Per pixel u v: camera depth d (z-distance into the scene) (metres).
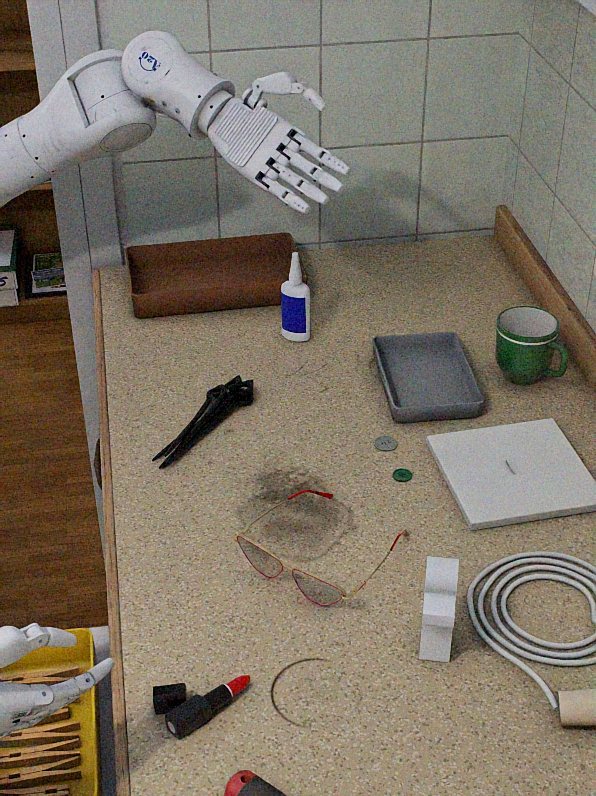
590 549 1.207
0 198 1.431
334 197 1.714
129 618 1.130
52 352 3.156
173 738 1.014
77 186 1.626
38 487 2.694
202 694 1.054
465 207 1.761
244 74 1.585
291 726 1.024
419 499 1.273
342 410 1.407
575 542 1.216
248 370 1.478
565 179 1.501
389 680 1.066
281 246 1.706
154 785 0.975
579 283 1.490
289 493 1.282
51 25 1.494
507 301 1.614
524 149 1.641
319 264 1.701
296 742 1.011
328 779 0.980
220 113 1.338
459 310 1.595
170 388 1.446
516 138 1.670
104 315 1.587
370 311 1.593
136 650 1.097
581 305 1.491
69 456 2.787
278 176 1.330
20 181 1.412
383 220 1.750
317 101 1.293
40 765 1.048
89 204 1.644
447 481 1.288
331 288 1.644
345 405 1.415
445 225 1.773
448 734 1.017
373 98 1.636
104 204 1.648
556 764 0.991
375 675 1.071
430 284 1.652
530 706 1.041
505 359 1.426
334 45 1.583
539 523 1.240
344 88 1.620
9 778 1.029
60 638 0.856
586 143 1.423
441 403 1.413
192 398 1.428
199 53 1.558
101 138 1.355
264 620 1.128
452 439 1.340
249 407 1.413
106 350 1.517
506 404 1.416
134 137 1.385
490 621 1.125
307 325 1.517
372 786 0.974
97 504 1.958
